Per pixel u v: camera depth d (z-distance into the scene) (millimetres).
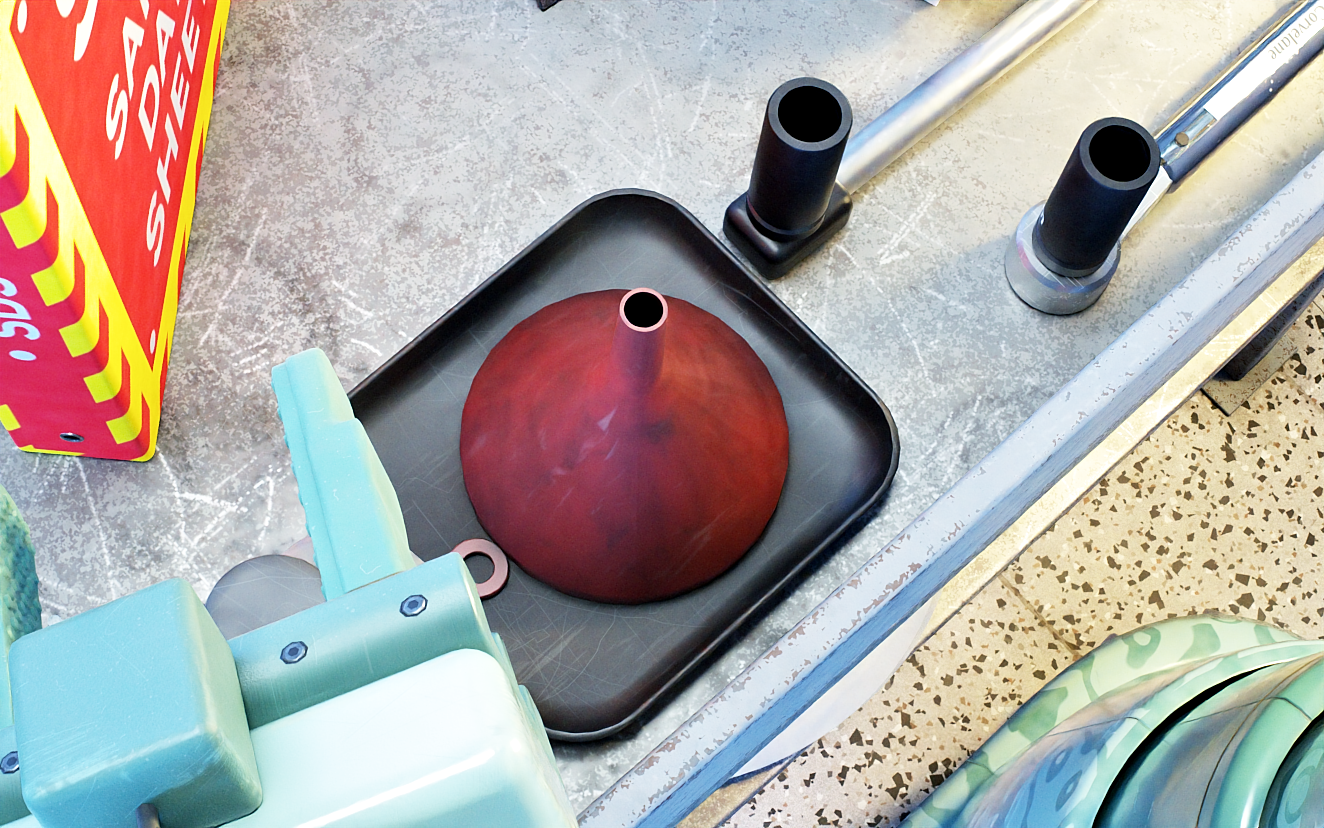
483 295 838
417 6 897
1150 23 918
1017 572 1735
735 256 847
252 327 845
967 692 1700
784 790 1665
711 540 802
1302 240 850
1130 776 1131
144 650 335
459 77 887
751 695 719
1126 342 770
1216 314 813
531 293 853
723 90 893
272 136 873
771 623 820
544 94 887
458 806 333
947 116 881
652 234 863
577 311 822
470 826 337
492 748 333
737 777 1344
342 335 847
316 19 892
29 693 334
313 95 880
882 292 868
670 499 784
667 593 808
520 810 338
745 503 806
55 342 708
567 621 811
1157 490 1766
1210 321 818
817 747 1678
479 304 840
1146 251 882
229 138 871
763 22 905
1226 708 1059
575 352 785
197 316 845
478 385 822
